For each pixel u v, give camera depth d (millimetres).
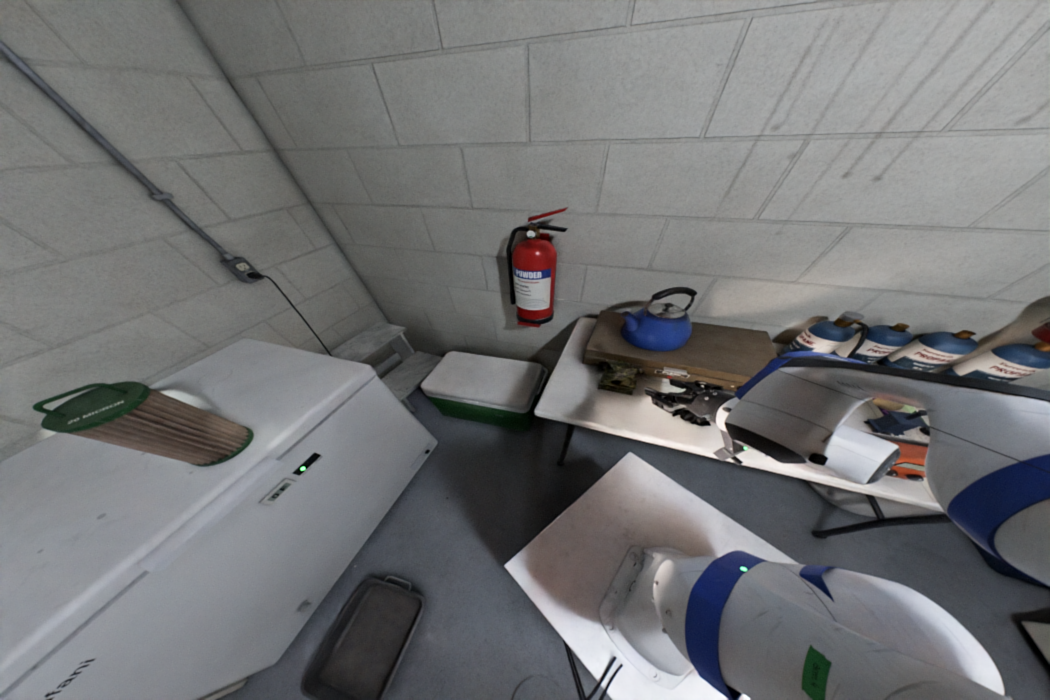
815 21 473
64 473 589
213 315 963
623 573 529
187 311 901
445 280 1268
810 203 669
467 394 1271
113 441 459
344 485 883
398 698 807
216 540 582
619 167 723
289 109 851
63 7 591
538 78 631
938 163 560
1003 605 914
